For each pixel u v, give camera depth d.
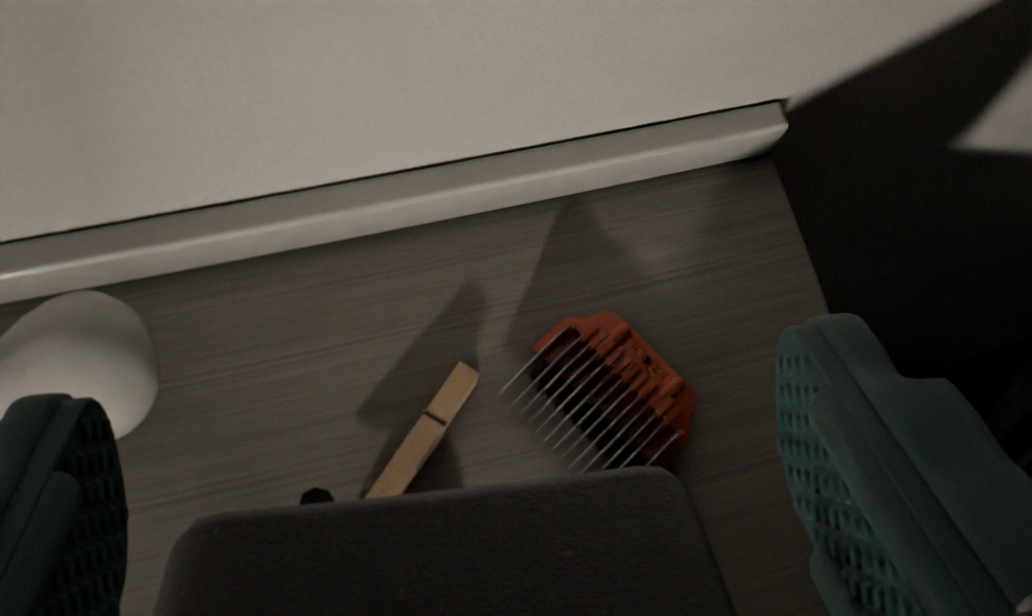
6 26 0.370
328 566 0.068
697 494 0.542
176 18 0.399
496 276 0.568
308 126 0.490
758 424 0.566
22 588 0.113
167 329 0.513
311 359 0.525
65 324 0.450
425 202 0.548
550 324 0.563
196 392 0.504
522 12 0.471
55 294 0.506
